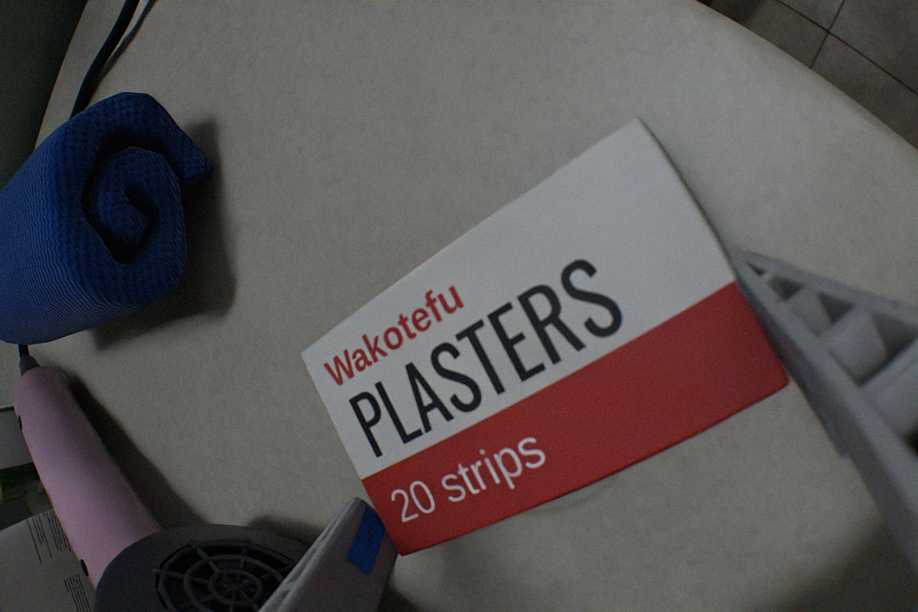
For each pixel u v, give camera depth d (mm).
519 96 124
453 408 111
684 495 111
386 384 118
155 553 126
